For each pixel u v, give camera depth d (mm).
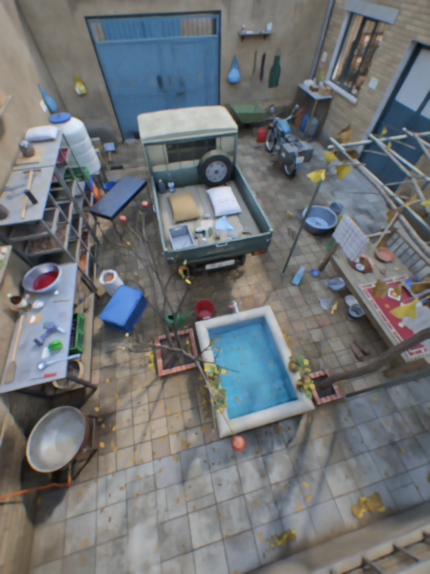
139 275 4022
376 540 2039
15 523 2116
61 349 2451
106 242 4457
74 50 4977
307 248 4369
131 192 4111
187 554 2201
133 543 2240
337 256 3653
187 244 3415
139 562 2171
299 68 6237
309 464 2575
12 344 2482
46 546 2230
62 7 4487
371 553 1814
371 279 3412
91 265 4150
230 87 6201
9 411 2302
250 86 6294
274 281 3949
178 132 3553
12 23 3985
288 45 5790
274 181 5570
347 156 2044
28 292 2846
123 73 5509
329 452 2634
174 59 5521
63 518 2336
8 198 2760
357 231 2213
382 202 5129
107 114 6018
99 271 4070
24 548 2152
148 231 4625
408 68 4287
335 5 5269
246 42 5552
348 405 2901
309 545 2231
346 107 5547
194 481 2496
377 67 4633
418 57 4115
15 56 3853
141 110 6183
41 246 3058
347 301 3717
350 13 5068
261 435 2725
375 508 2368
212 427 2770
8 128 3252
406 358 2770
